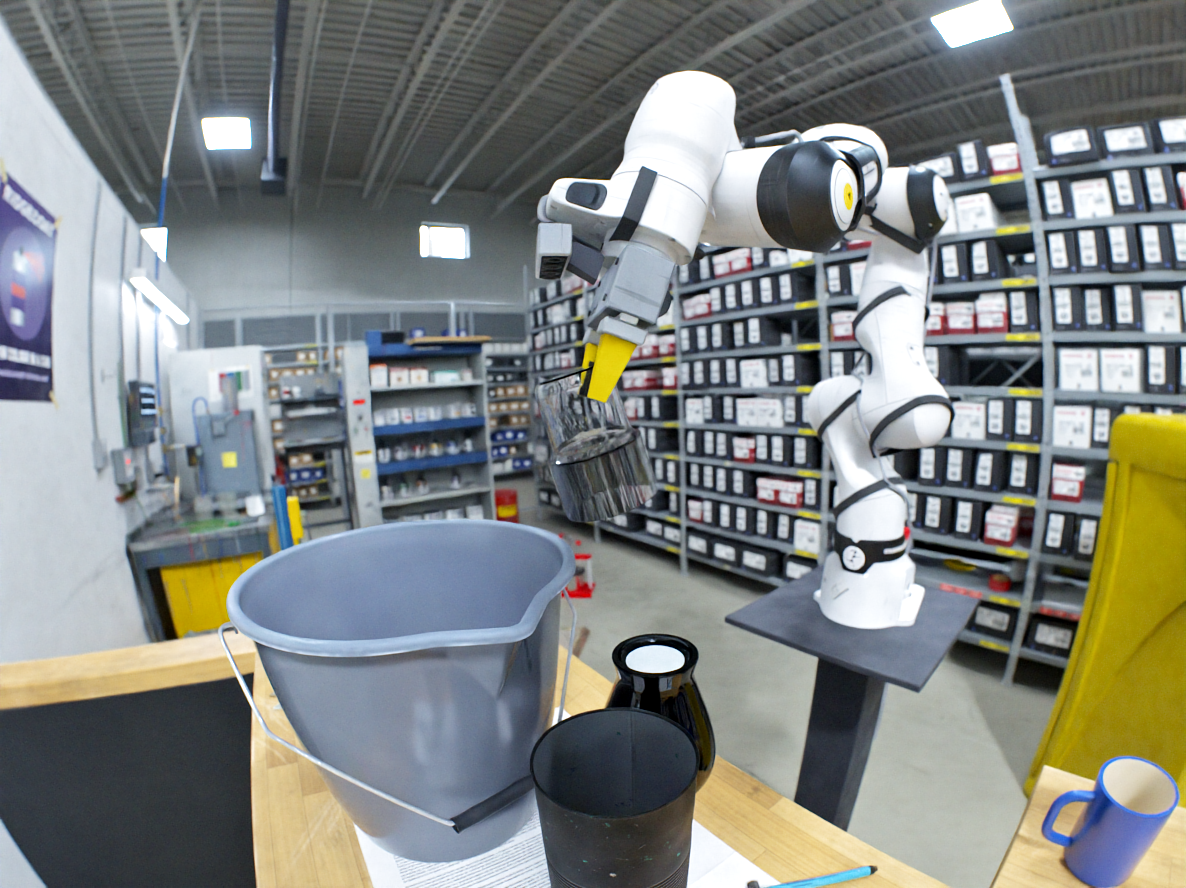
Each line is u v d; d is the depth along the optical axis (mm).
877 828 1159
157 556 1613
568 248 345
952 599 716
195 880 623
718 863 347
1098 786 223
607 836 218
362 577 516
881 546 664
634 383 3820
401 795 306
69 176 949
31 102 606
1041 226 1395
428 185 7332
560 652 768
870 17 3200
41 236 846
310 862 330
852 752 706
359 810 320
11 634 644
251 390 2626
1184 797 484
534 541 500
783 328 4730
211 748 677
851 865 315
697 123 342
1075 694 956
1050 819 244
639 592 3318
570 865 232
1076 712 943
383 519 4310
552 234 342
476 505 4783
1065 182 1267
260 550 1883
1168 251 974
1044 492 1558
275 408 5823
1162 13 1436
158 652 674
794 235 367
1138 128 931
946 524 1961
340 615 490
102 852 510
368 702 280
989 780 1199
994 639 1782
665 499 3824
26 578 766
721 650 2459
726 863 346
